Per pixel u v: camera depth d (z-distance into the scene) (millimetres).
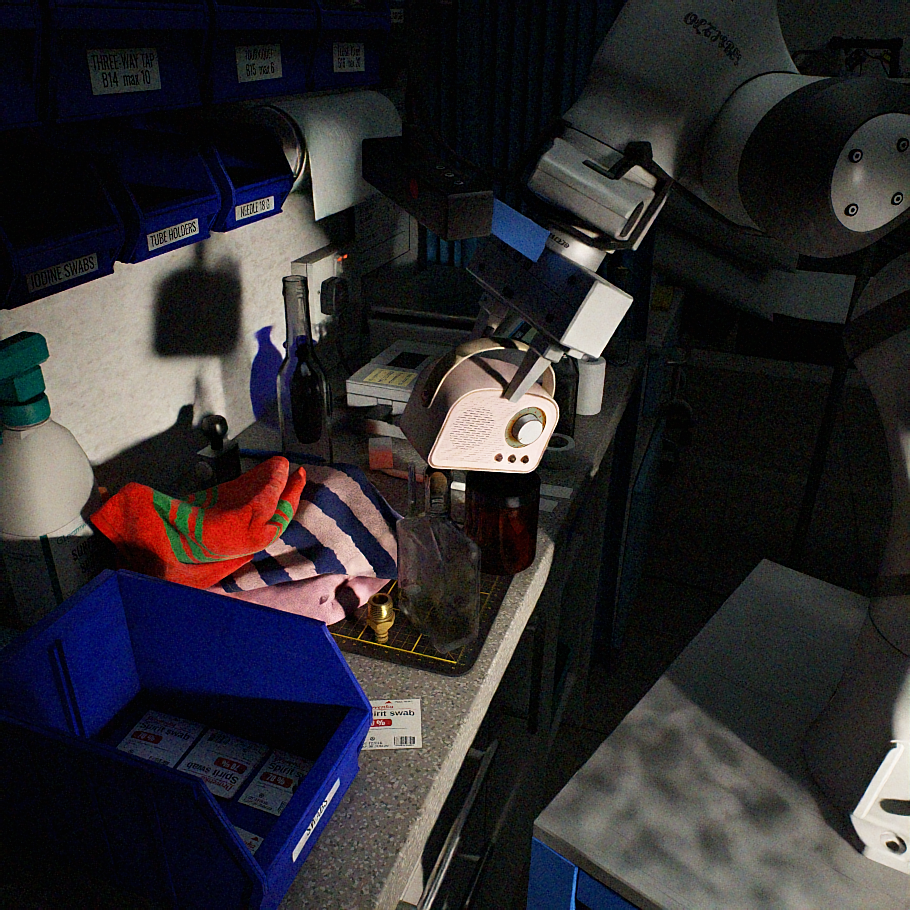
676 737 668
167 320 916
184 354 954
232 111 922
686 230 1966
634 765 642
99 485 860
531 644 1076
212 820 441
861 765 583
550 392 638
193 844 462
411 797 577
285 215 1105
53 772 482
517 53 1317
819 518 2635
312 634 551
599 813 603
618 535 1700
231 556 710
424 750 614
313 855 536
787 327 1959
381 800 574
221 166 675
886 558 564
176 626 597
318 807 508
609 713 1875
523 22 1307
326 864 530
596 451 1054
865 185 460
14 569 682
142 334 882
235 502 721
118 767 447
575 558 1536
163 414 937
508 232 532
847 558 2437
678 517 2630
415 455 1035
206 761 594
